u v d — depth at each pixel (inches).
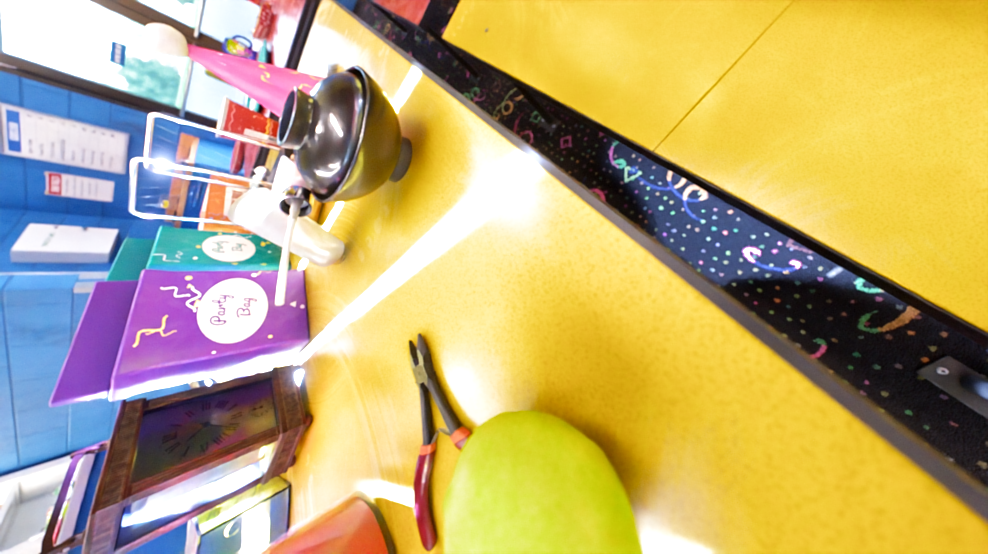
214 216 22.10
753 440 3.31
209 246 15.20
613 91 16.40
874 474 2.74
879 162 9.65
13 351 60.89
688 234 26.84
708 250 25.65
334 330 11.57
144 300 10.14
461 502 3.17
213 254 14.79
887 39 9.94
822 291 20.85
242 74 9.43
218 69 9.13
